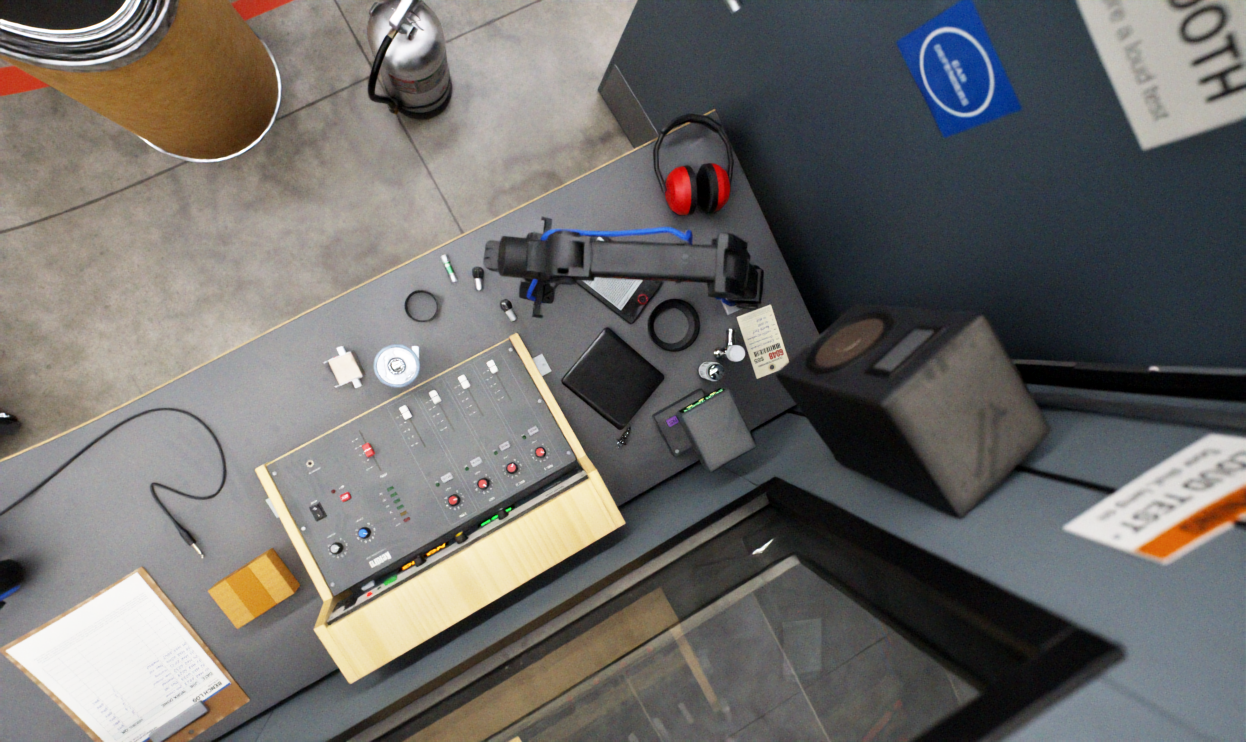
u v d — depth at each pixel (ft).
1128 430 2.733
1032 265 3.277
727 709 7.798
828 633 7.968
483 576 3.975
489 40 6.702
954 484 2.683
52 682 4.170
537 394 4.403
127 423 4.130
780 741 7.965
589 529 4.076
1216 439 2.414
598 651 3.724
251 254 6.448
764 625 7.800
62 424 6.260
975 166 3.209
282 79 6.370
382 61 5.222
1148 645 1.797
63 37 4.228
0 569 3.918
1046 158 2.839
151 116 5.095
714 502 4.121
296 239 6.514
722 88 4.778
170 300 6.344
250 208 6.412
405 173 6.655
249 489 4.298
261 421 4.279
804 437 4.407
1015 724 1.739
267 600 4.233
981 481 2.715
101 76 4.427
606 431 4.716
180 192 6.283
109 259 6.218
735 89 4.639
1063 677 1.784
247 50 5.521
